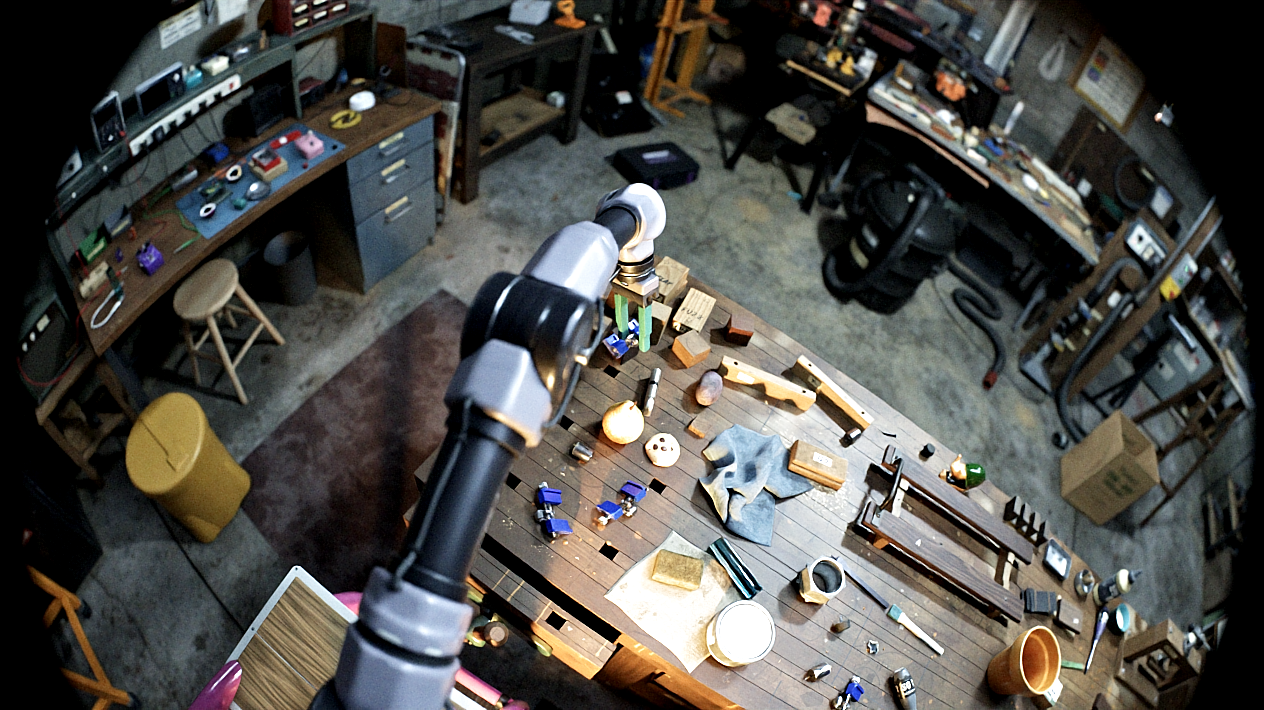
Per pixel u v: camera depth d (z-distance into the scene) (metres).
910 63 2.444
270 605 0.651
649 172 2.833
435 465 0.490
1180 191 2.537
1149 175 2.600
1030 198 2.204
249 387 1.882
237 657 0.596
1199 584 2.323
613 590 0.898
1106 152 2.899
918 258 2.392
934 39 2.271
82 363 1.205
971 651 0.937
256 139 1.566
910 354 2.660
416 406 1.992
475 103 2.164
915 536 0.996
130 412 1.525
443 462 0.485
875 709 0.852
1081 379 2.571
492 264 2.429
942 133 2.253
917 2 3.131
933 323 2.847
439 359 2.115
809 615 0.932
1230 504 2.334
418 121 1.813
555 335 0.500
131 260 1.184
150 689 1.190
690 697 1.155
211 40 1.192
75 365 1.192
